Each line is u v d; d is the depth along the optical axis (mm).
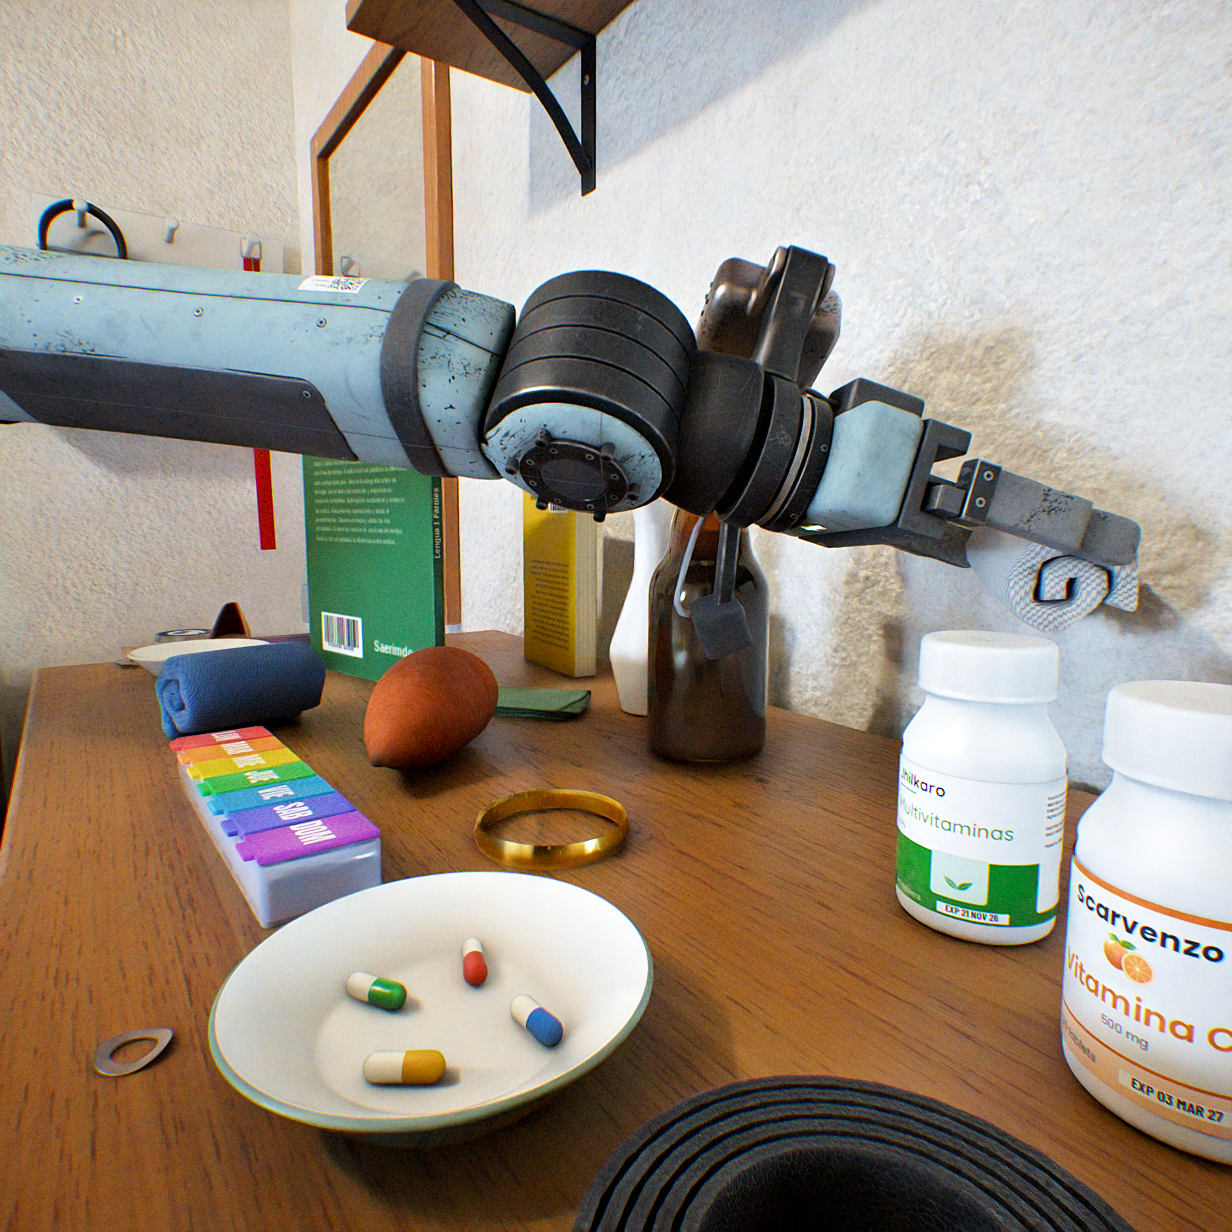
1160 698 186
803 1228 138
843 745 492
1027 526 324
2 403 391
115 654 1595
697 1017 225
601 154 775
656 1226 122
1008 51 447
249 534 1711
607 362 312
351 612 687
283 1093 166
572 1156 176
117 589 1585
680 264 689
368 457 374
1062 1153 179
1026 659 254
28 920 278
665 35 686
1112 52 405
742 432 329
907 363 512
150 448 1593
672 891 300
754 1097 150
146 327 343
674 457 332
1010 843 255
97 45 1484
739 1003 232
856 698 562
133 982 241
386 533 640
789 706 616
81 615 1556
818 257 360
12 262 361
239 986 200
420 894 252
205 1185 169
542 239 878
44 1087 198
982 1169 134
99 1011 227
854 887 304
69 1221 161
